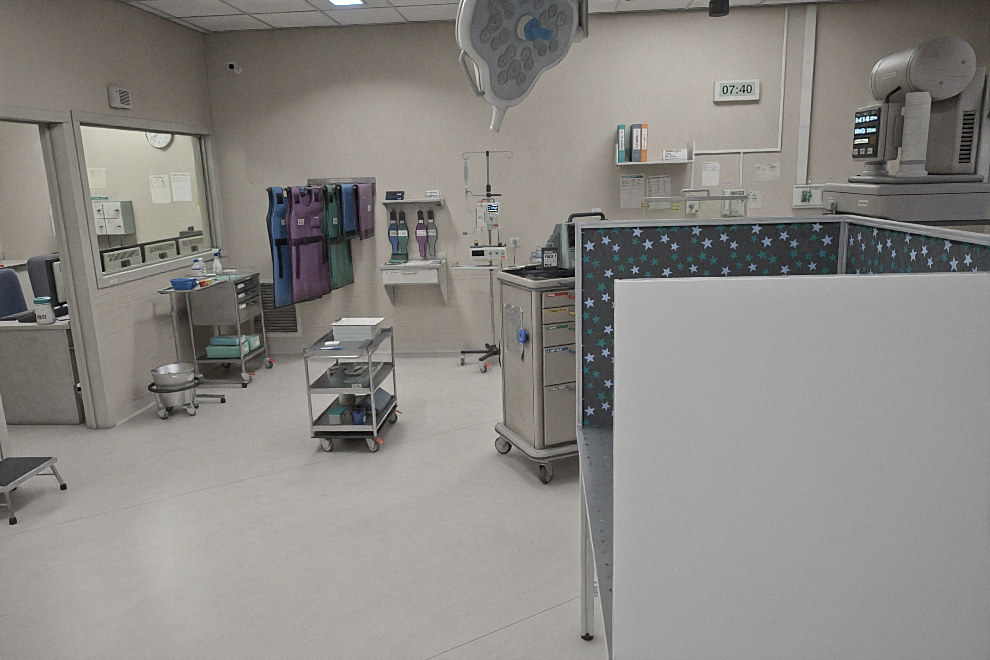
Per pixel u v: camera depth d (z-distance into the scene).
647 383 1.115
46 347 5.050
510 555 3.223
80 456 4.556
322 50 6.425
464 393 5.614
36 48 4.389
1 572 3.212
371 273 6.838
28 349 5.065
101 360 4.959
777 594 1.180
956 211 2.691
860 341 1.081
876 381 1.093
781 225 2.316
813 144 6.273
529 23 2.650
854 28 6.046
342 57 6.425
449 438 4.670
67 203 4.712
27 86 4.310
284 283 6.457
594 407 2.487
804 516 1.147
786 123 6.253
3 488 3.639
